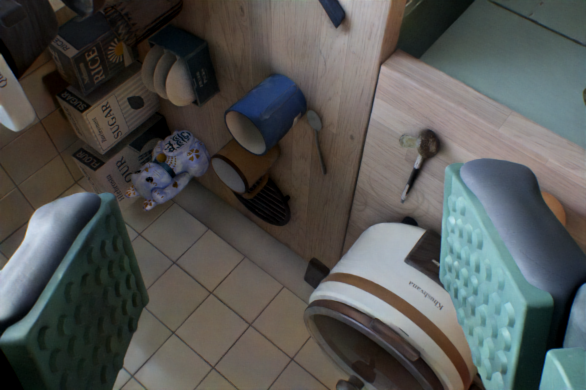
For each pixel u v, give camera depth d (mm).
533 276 64
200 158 1108
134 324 95
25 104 561
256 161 882
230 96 913
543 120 613
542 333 63
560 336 64
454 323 700
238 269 1175
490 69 654
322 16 639
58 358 69
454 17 843
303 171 924
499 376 72
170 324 1106
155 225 1228
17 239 1200
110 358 86
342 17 609
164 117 1158
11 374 69
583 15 712
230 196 1225
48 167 1185
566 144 573
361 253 780
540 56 668
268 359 1073
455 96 606
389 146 723
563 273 63
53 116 1116
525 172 83
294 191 998
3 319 66
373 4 576
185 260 1183
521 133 580
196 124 1079
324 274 799
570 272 64
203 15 800
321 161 850
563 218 571
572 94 635
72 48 901
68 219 84
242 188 921
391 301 697
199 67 855
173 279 1159
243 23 749
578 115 618
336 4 602
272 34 724
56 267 75
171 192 1067
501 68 655
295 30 688
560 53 672
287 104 747
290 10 668
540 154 567
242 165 867
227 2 741
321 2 609
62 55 906
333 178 875
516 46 677
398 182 766
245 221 1246
